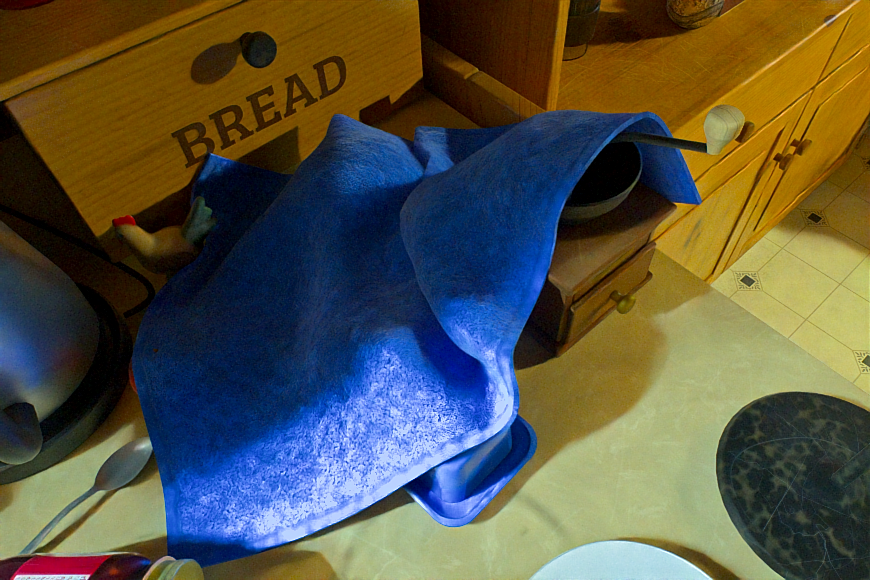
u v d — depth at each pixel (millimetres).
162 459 474
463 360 467
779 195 1513
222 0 518
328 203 542
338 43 622
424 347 450
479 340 438
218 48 542
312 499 446
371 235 547
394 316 477
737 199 1274
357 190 547
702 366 525
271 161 654
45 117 482
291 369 501
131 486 477
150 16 499
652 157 489
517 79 812
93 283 596
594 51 911
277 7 556
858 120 1612
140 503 469
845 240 1782
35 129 483
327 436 462
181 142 571
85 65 478
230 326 525
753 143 1115
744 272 1724
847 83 1321
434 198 506
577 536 446
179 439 477
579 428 495
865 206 1857
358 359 457
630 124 442
